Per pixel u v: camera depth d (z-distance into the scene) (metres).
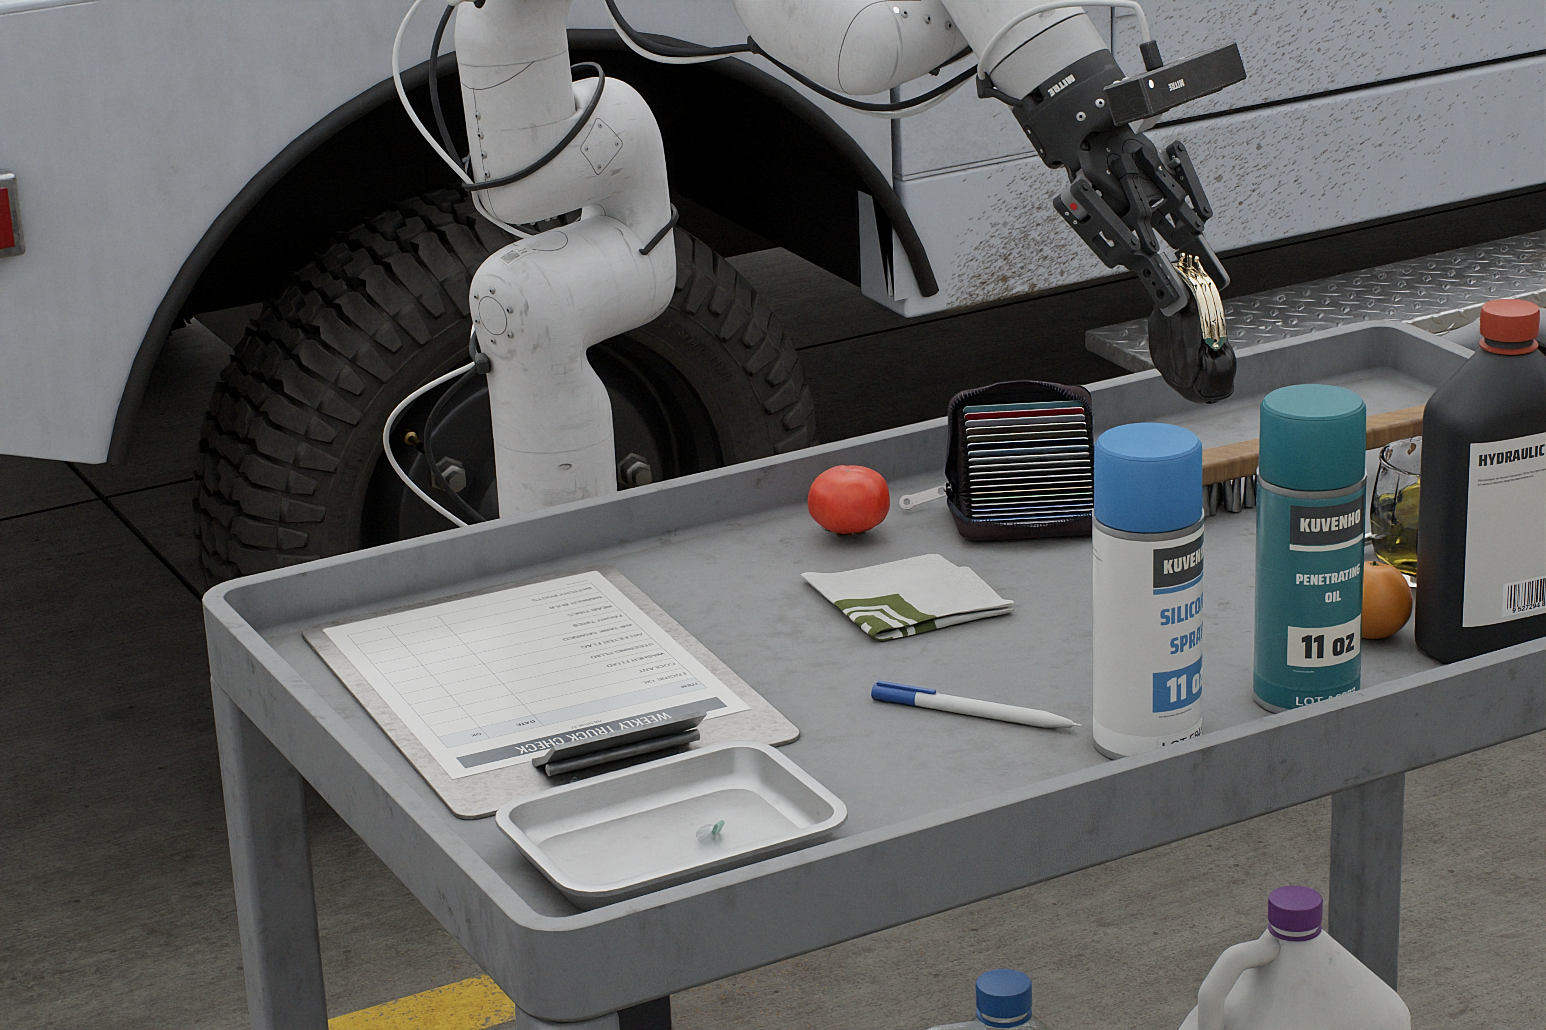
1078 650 2.138
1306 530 1.982
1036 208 3.771
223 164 3.286
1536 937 3.360
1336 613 2.004
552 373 2.525
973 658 2.133
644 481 3.665
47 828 3.723
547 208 2.500
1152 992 3.289
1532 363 2.033
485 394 3.575
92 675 4.109
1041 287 3.811
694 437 3.718
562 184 2.492
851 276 3.833
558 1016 1.760
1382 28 3.926
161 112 3.238
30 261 3.223
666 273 2.582
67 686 4.082
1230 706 2.051
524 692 2.103
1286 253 5.509
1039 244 3.790
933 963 3.361
